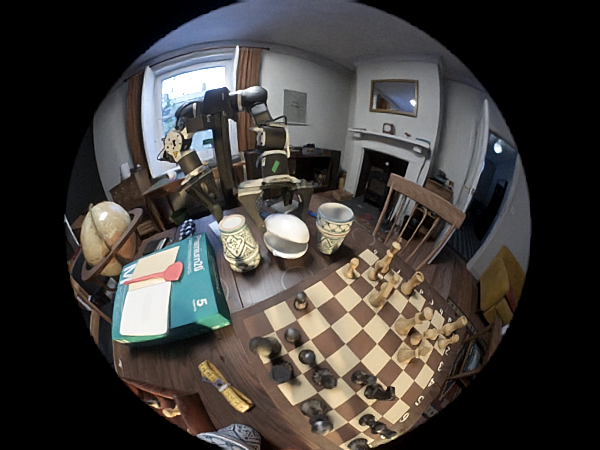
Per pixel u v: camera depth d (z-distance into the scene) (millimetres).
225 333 159
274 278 259
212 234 357
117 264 190
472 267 785
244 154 1628
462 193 803
